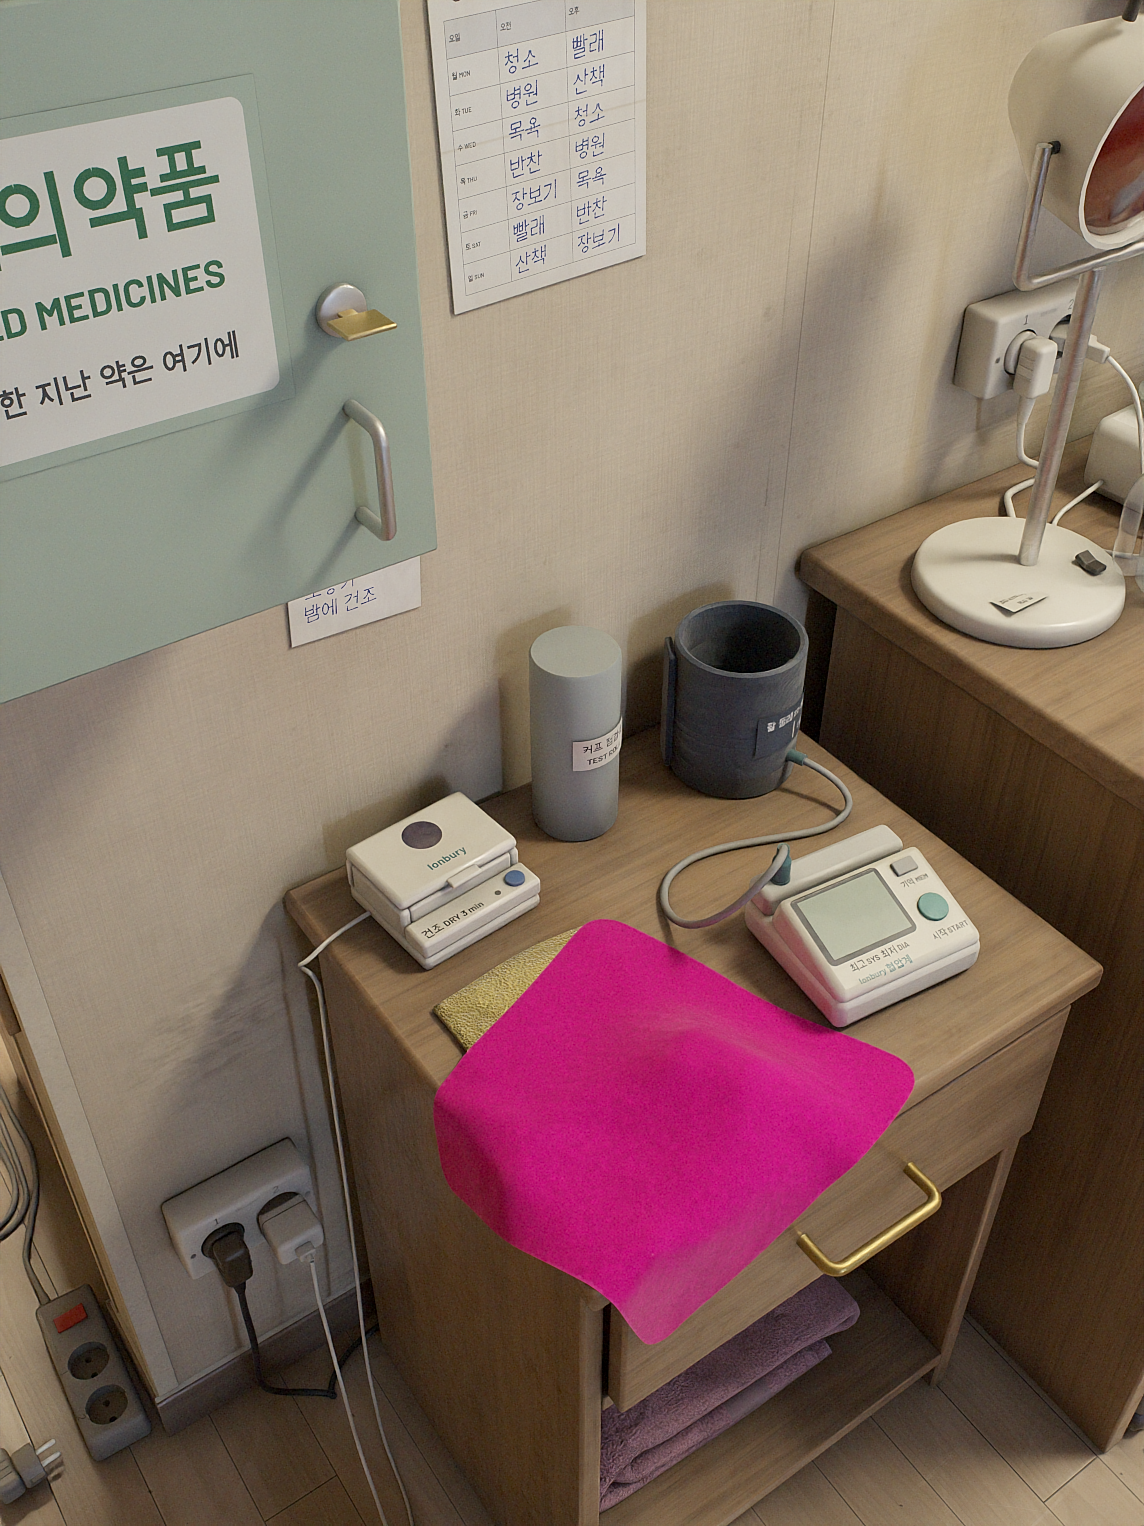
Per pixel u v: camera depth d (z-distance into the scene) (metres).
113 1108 1.151
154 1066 1.152
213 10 0.595
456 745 1.156
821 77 1.012
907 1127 1.016
